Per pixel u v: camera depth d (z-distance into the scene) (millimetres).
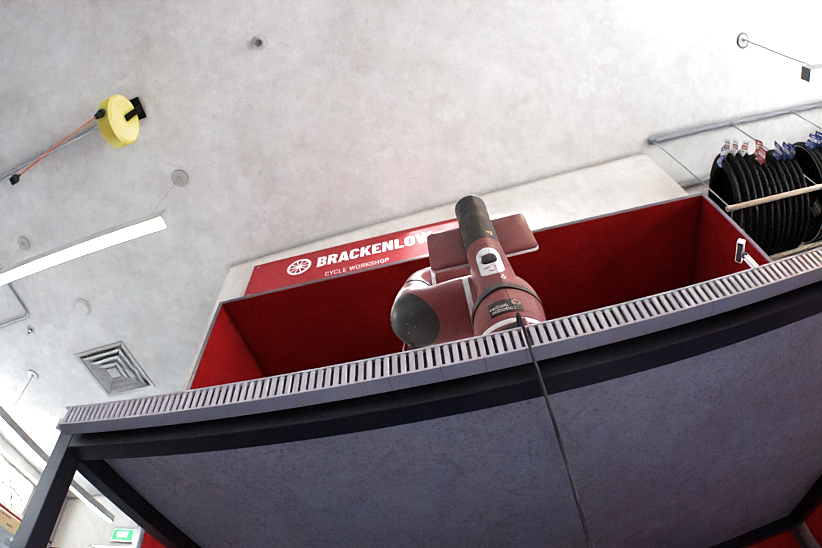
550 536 1047
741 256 1485
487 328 816
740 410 807
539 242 2541
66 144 2688
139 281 3346
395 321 1050
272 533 986
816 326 686
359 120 2905
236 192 3068
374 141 2991
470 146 3077
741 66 2875
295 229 3269
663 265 2655
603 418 775
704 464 916
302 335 2867
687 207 2432
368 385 668
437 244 1190
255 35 2544
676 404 770
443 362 662
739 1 2593
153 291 3408
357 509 918
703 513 1090
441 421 755
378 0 2519
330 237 3329
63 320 3454
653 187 2835
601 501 959
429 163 3114
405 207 3272
